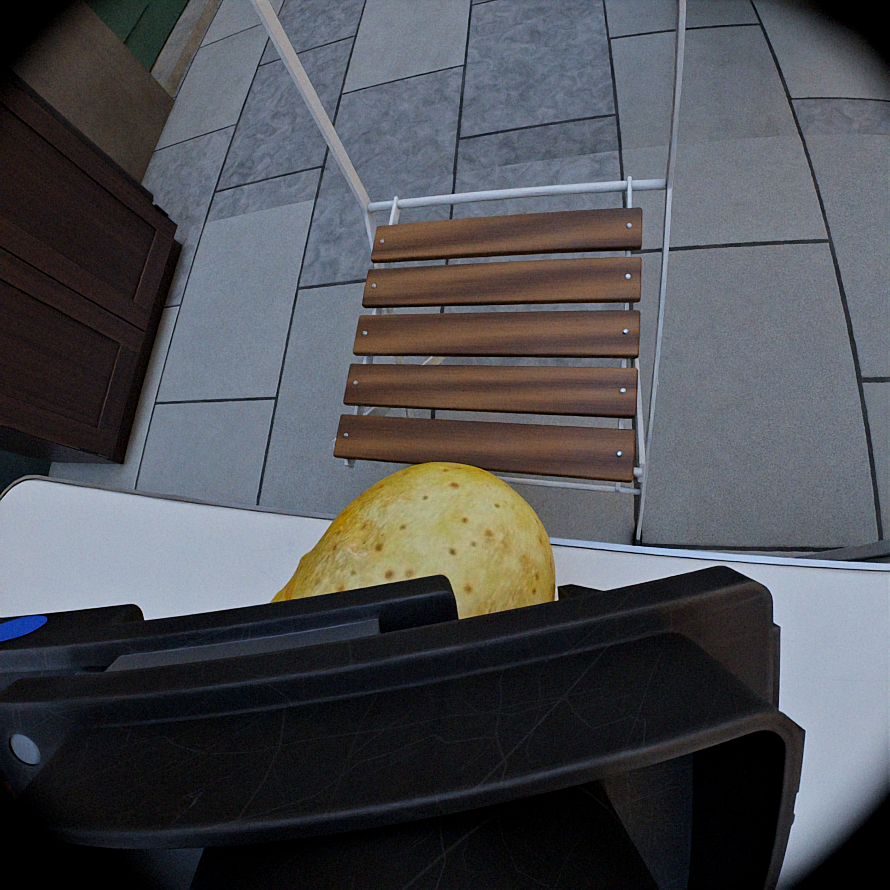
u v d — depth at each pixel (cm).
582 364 99.4
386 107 139.9
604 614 6.0
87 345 113.6
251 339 127.7
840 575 16.5
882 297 85.3
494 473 98.1
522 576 11.6
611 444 47.9
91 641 6.9
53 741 5.3
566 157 115.6
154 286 132.0
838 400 83.1
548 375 51.6
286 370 121.2
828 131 97.9
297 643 6.9
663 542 85.5
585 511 91.0
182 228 151.5
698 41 115.2
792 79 104.2
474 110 129.1
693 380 92.0
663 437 90.7
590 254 106.1
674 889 6.5
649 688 5.0
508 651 5.9
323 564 11.5
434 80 137.6
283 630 7.2
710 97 109.2
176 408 128.8
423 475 12.8
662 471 89.0
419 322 58.0
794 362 87.3
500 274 56.5
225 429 121.6
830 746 15.0
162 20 188.0
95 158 111.9
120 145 158.5
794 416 84.7
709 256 98.0
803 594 16.7
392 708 5.3
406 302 59.4
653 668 5.4
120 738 5.1
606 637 6.0
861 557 50.0
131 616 8.1
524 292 55.0
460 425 53.1
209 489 117.7
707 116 107.8
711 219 100.2
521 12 136.9
